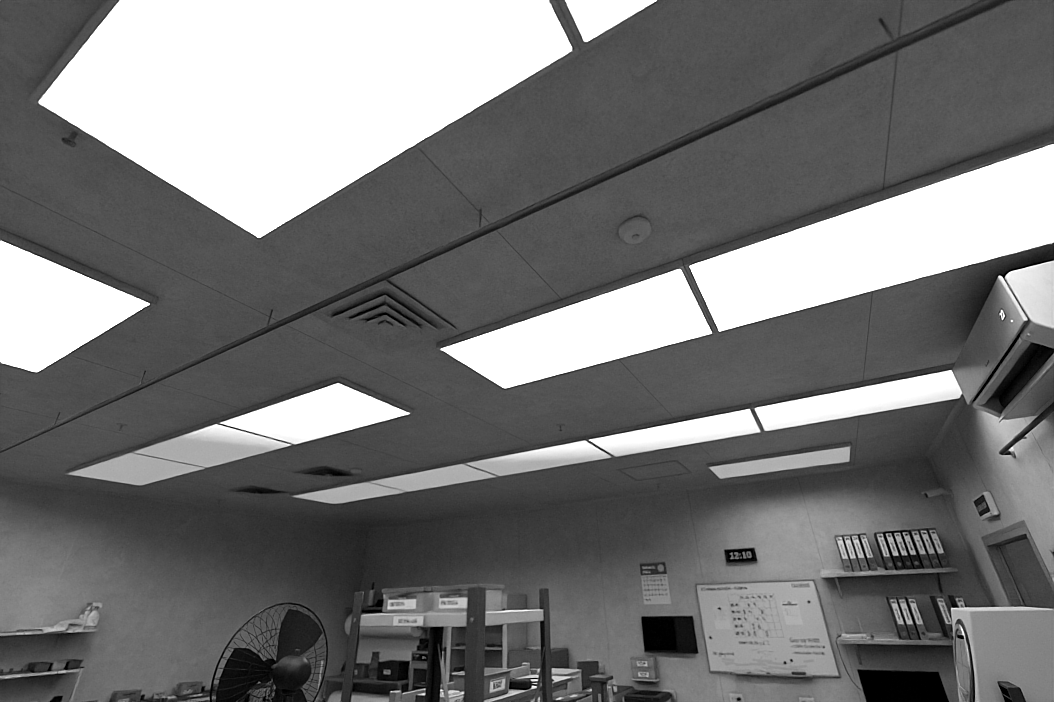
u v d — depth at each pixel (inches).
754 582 187.06
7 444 138.99
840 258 68.66
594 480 197.49
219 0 37.72
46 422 123.68
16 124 48.23
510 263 70.07
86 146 50.75
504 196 58.49
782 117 49.66
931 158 54.75
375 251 67.00
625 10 39.09
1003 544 131.80
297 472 174.90
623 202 59.83
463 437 142.57
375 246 66.06
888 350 97.99
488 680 70.29
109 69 42.30
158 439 136.71
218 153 50.43
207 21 39.05
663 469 183.52
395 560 283.94
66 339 83.86
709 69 44.97
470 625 46.29
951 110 49.31
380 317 80.19
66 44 41.55
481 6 38.59
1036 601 147.59
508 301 78.88
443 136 50.78
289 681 106.13
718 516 203.59
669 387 112.49
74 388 105.35
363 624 53.14
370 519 272.97
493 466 168.38
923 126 50.96
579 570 225.09
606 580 216.95
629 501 225.83
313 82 43.86
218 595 221.92
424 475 177.77
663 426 133.71
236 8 38.26
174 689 198.72
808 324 87.82
